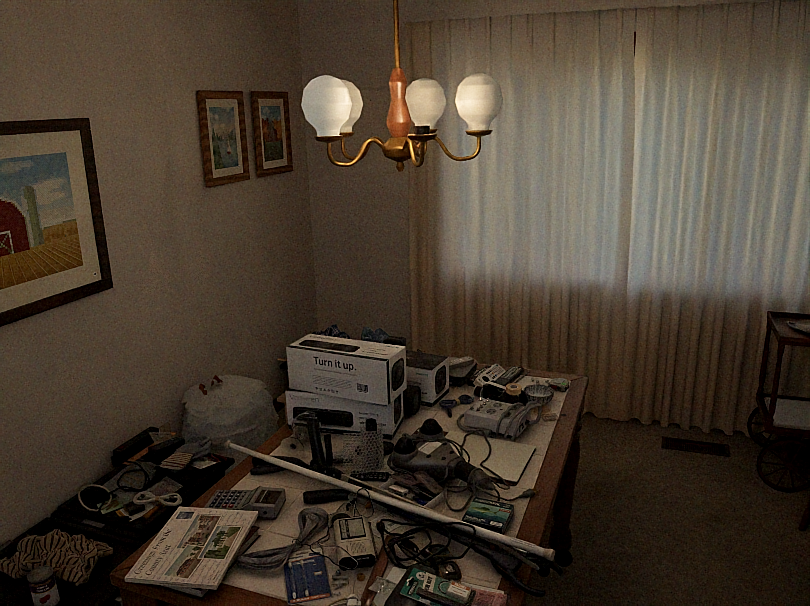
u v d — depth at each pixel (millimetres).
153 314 2986
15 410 2340
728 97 3180
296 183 4083
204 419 3036
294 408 2149
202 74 3168
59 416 2529
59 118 2422
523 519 1667
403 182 3995
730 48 3107
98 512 2457
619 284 3583
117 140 2701
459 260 3919
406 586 1374
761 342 3373
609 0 3325
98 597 2042
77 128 2462
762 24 3025
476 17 3582
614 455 3437
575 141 3461
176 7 2955
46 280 2404
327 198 4206
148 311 2955
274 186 3852
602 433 3675
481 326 3986
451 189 3758
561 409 2267
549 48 3357
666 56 3218
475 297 3909
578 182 3556
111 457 2783
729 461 3332
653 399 3680
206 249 3310
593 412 3873
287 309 4100
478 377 2442
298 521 1680
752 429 3507
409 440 1835
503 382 2452
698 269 3391
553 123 3452
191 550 1520
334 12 3857
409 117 1730
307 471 1834
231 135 3392
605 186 3491
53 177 2396
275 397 4043
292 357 2110
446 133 3671
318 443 1915
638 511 2954
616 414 3772
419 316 4071
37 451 2441
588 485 3175
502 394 2283
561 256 3689
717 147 3207
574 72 3346
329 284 4373
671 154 3290
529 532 1614
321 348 2088
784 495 3018
